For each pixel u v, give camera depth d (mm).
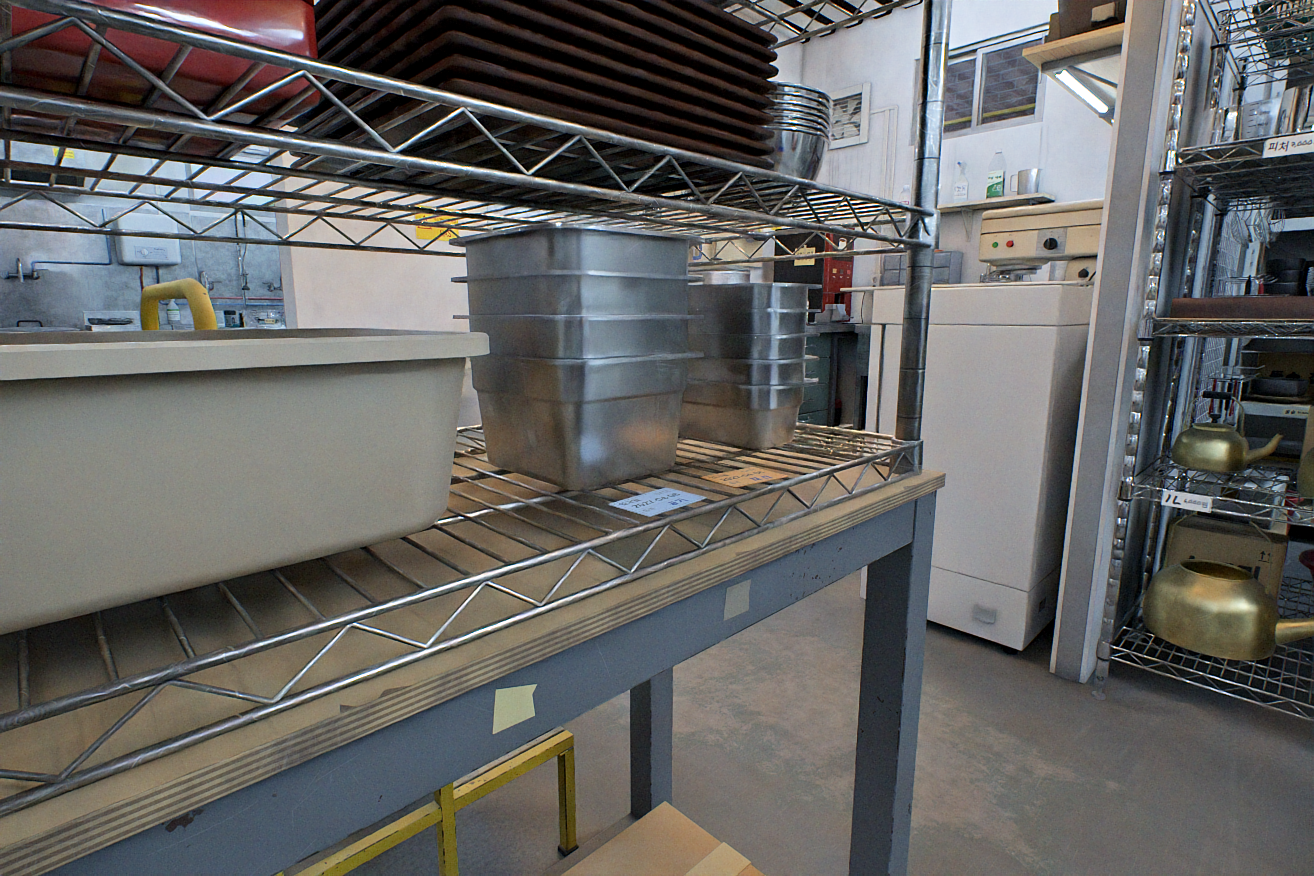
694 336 669
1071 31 2091
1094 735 1476
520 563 355
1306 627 1460
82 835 223
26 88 279
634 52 399
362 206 562
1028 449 1709
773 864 1131
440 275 2936
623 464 515
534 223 679
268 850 271
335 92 432
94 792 233
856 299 4461
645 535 502
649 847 916
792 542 507
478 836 1192
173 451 291
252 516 320
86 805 227
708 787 1314
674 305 519
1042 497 1732
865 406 4458
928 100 627
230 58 286
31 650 331
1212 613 1508
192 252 5356
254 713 272
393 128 392
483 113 311
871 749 742
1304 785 1319
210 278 5463
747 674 1726
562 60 374
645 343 502
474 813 1246
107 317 5028
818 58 4445
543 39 355
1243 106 1518
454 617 331
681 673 1731
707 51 446
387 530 373
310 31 308
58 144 358
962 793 1298
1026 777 1342
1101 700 1609
